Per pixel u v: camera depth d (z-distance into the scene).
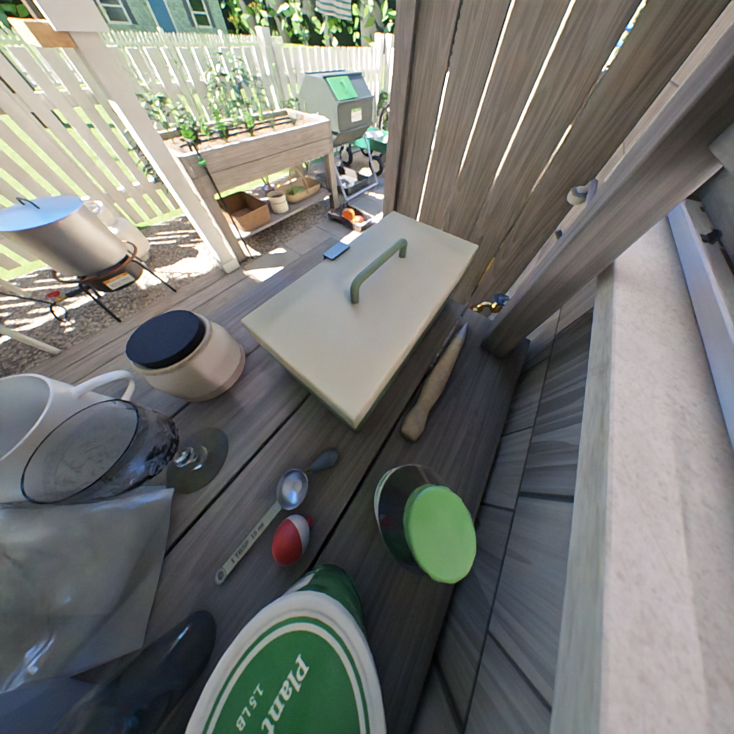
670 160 0.172
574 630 0.102
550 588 0.160
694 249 0.250
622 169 0.213
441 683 0.201
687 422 0.148
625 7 0.475
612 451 0.136
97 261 1.220
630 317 0.203
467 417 0.352
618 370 0.170
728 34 0.159
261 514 0.272
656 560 0.107
